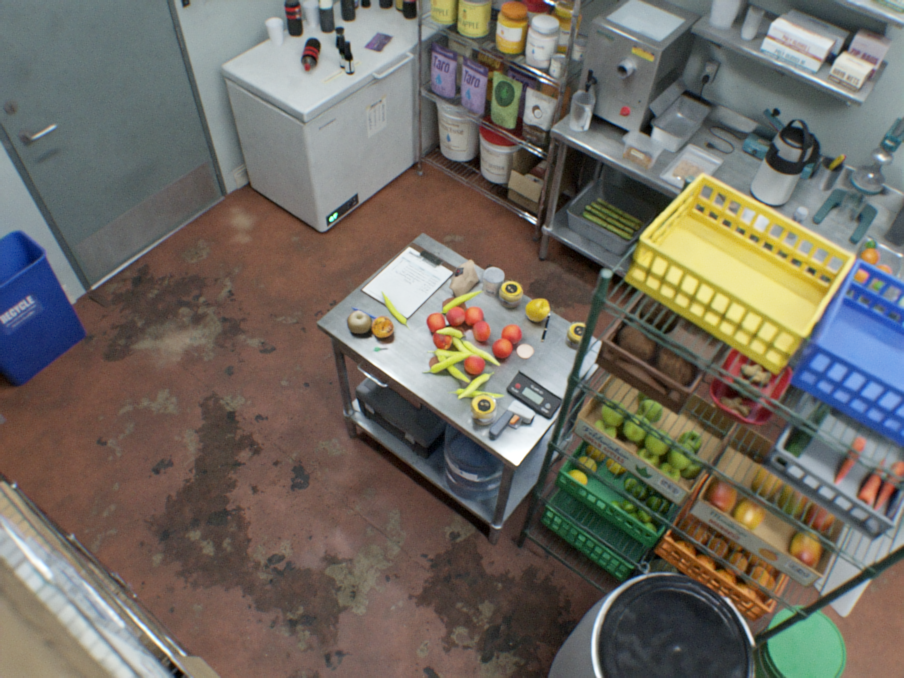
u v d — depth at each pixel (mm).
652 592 1923
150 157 3534
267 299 3679
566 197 4067
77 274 3538
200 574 2811
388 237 3987
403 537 2956
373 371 2566
